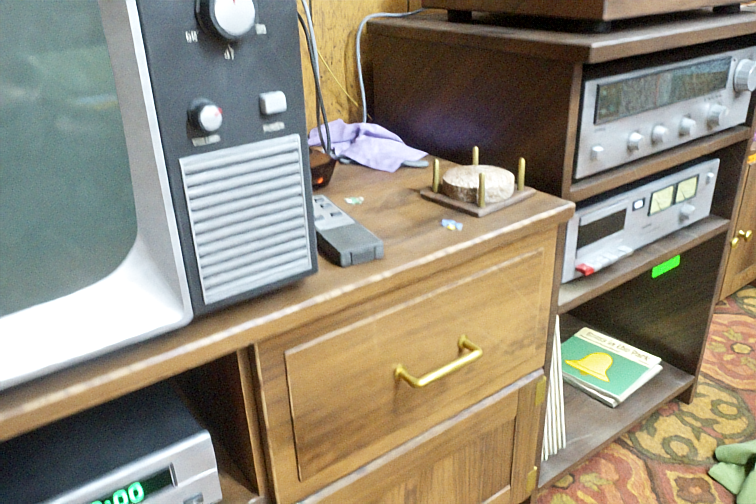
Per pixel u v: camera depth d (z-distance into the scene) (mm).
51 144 428
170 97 456
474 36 858
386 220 752
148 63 440
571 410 1245
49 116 421
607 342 1411
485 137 913
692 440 1265
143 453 600
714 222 1161
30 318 463
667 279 1315
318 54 1032
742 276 1657
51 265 459
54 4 402
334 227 693
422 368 727
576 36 782
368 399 690
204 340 532
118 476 573
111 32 426
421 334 706
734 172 1139
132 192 478
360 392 679
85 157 446
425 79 984
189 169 481
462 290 723
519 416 891
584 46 724
